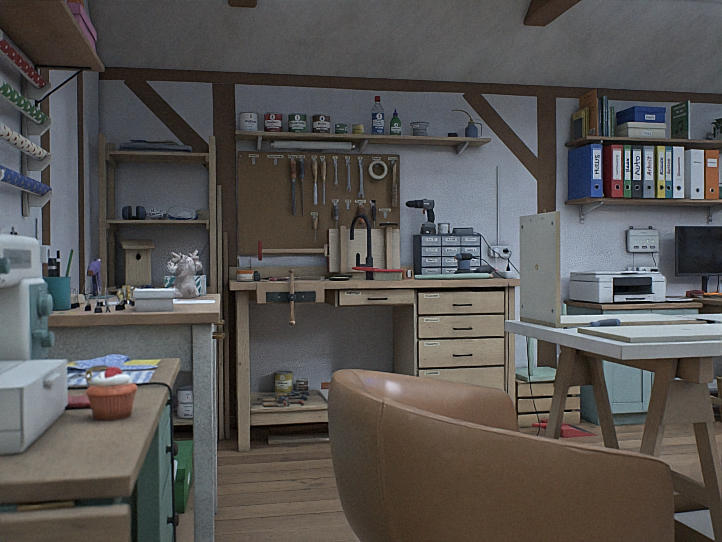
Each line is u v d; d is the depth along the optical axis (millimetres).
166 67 3941
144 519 1335
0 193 2133
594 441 3698
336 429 1540
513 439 1314
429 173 4251
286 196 4064
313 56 4004
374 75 4163
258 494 2898
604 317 2461
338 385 1557
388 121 4198
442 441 1321
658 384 1957
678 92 4563
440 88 4256
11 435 855
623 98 4489
